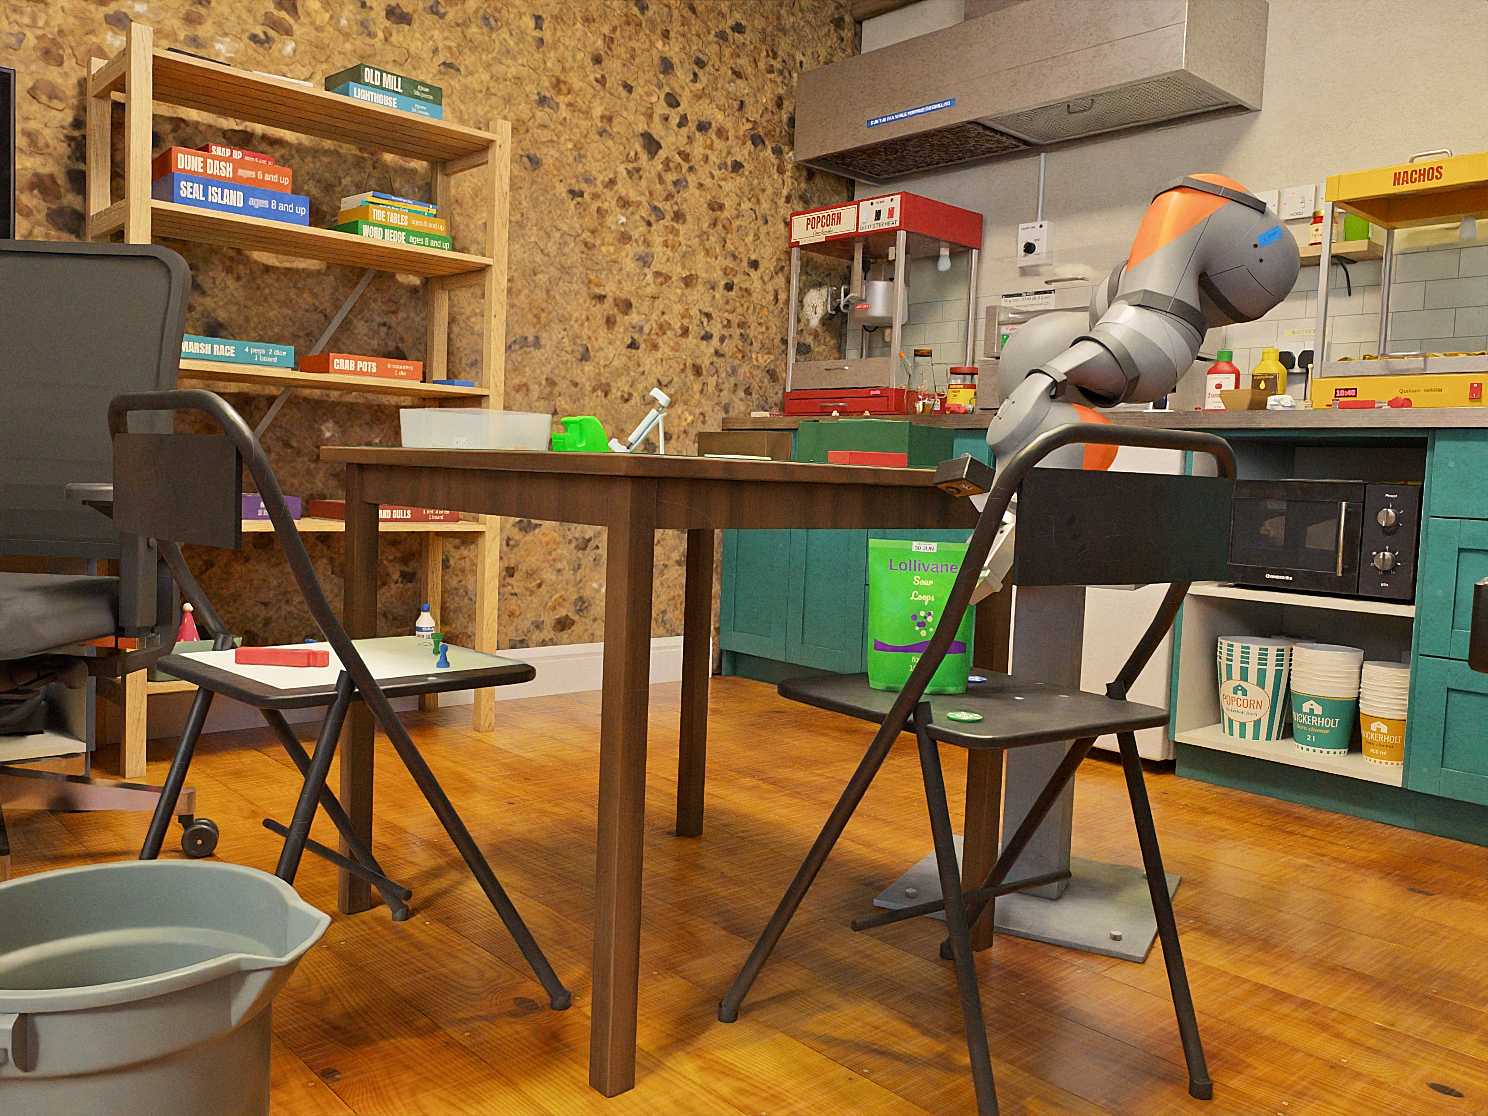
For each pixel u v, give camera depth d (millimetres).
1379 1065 1518
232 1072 1027
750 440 2088
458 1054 1450
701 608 2325
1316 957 1868
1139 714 1413
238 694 1346
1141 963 1815
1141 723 1394
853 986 1690
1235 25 3252
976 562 1217
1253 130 3412
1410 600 2795
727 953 1788
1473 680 2463
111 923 1198
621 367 3906
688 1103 1359
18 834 2203
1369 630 3178
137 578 1960
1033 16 3417
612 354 3870
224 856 2129
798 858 2248
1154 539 1287
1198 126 3533
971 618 1502
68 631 1841
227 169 2679
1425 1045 1580
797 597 3931
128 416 2154
